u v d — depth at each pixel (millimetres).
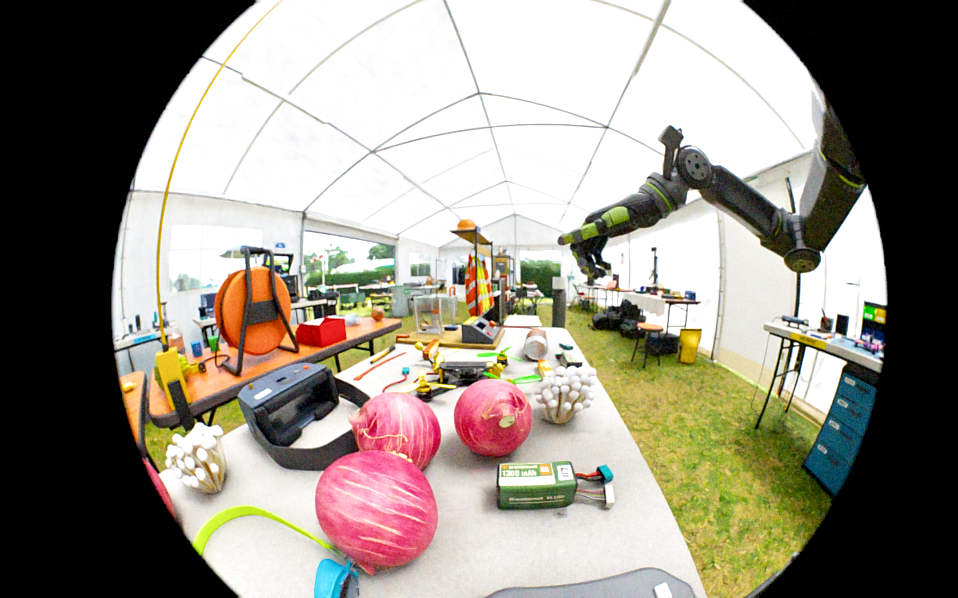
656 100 1166
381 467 115
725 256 1764
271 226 2018
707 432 931
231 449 118
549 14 700
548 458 236
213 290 1193
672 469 764
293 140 1354
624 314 3846
